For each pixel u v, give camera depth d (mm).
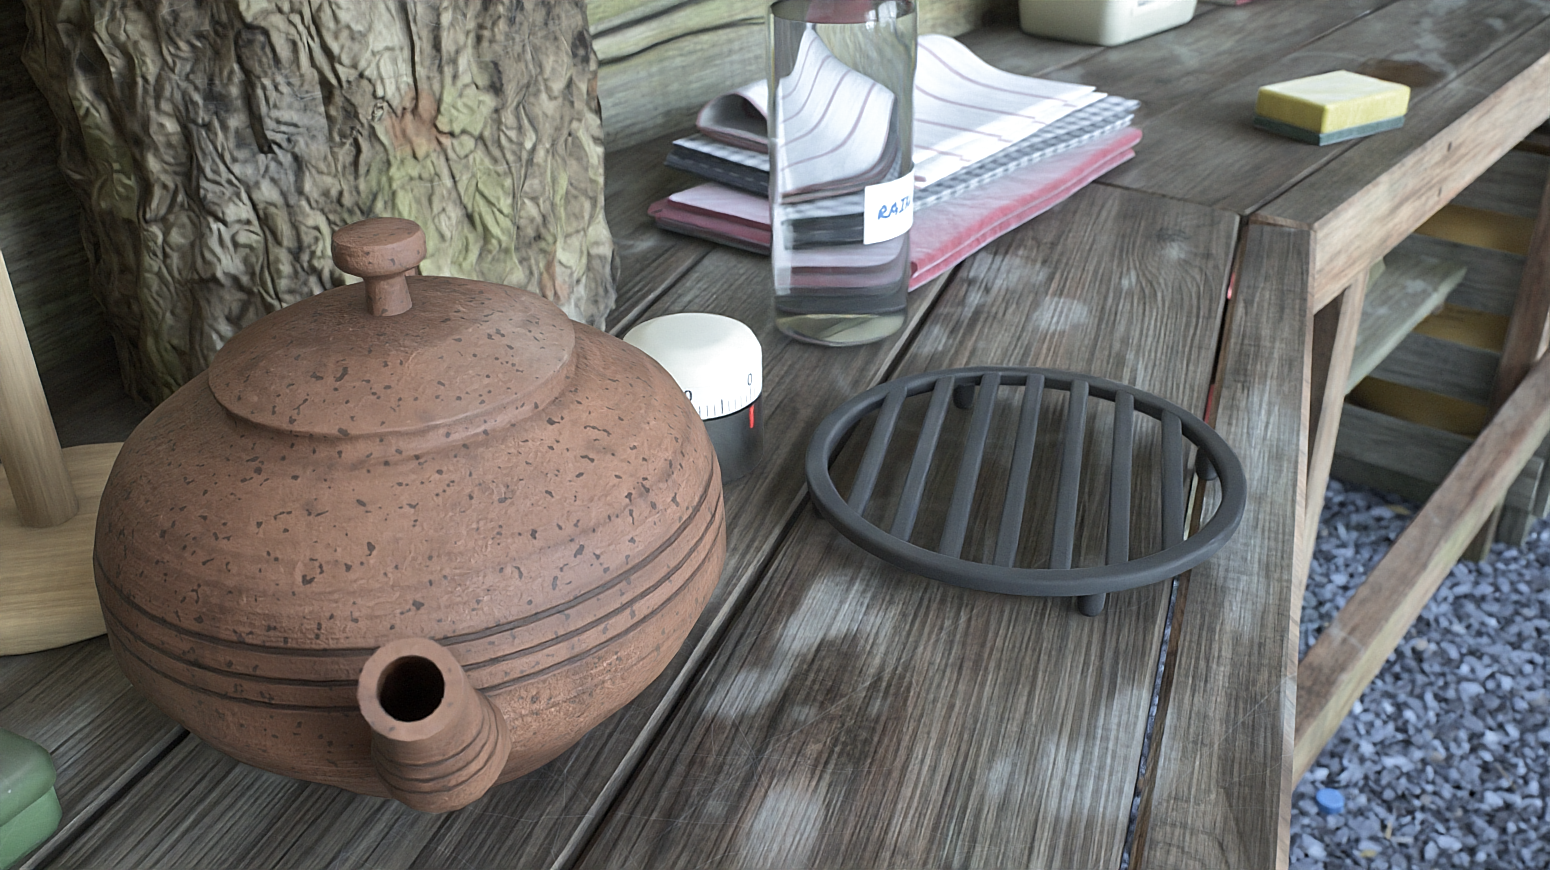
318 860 409
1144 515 567
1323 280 898
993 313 750
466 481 371
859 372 689
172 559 365
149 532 373
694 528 408
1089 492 584
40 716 470
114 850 414
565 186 668
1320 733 1323
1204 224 864
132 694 479
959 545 519
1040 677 477
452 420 374
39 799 410
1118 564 504
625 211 907
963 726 456
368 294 401
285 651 354
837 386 676
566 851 411
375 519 360
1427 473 2172
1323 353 1145
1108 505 574
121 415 665
